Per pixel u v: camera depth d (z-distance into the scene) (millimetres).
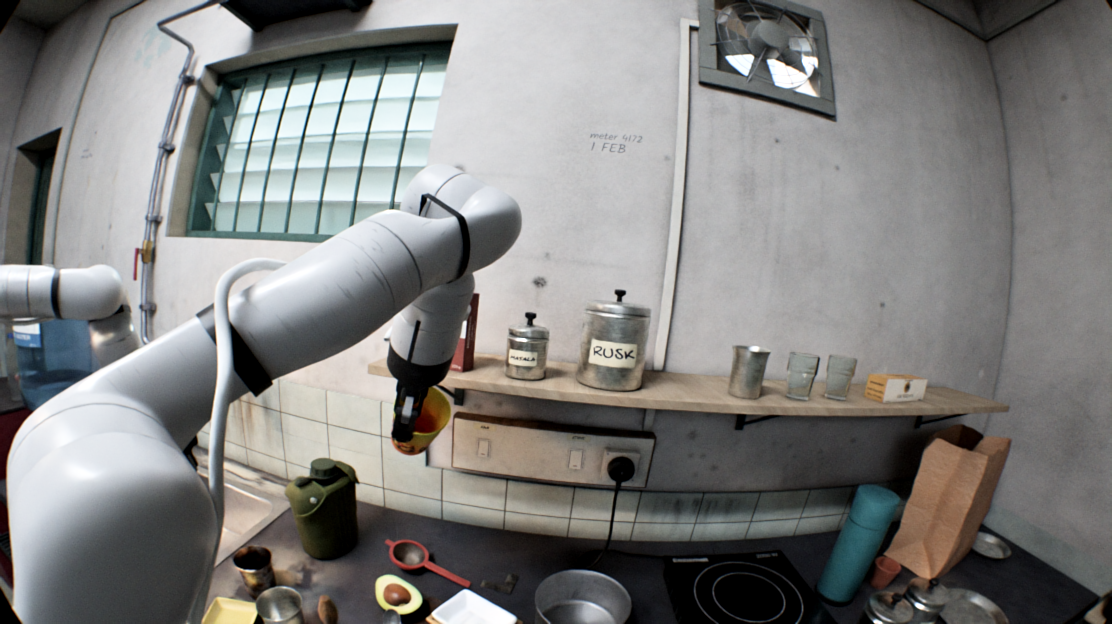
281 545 566
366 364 789
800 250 752
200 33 734
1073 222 505
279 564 513
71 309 243
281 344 175
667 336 758
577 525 793
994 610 350
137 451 88
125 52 737
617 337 573
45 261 805
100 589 55
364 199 947
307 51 793
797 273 756
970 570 497
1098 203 421
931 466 600
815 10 690
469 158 755
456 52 737
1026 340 666
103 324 306
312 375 795
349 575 546
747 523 786
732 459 787
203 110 805
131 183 773
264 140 879
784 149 737
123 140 763
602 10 722
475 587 591
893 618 355
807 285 757
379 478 796
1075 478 424
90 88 749
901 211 737
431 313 341
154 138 761
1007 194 717
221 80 824
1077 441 447
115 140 763
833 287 756
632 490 790
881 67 709
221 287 148
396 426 399
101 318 282
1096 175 414
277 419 794
